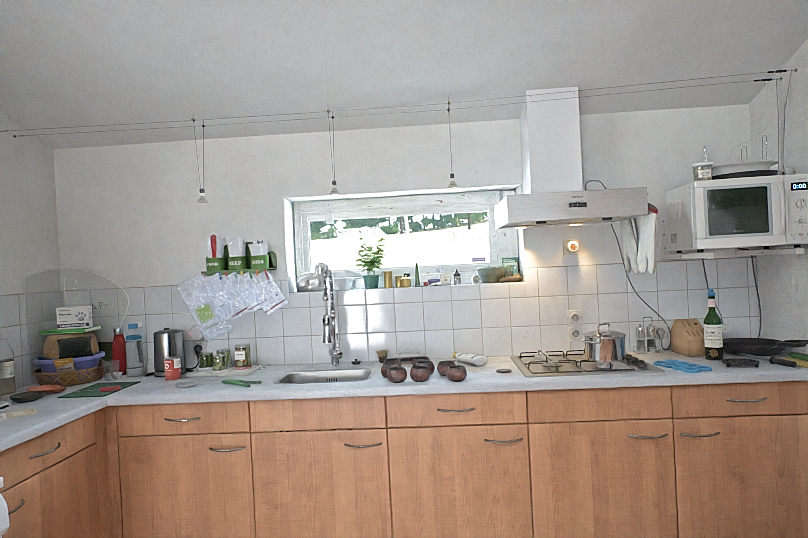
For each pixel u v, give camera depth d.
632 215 2.325
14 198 2.701
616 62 2.447
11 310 2.635
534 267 2.849
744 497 2.230
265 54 2.330
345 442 2.322
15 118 2.715
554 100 2.608
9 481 1.842
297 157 2.919
